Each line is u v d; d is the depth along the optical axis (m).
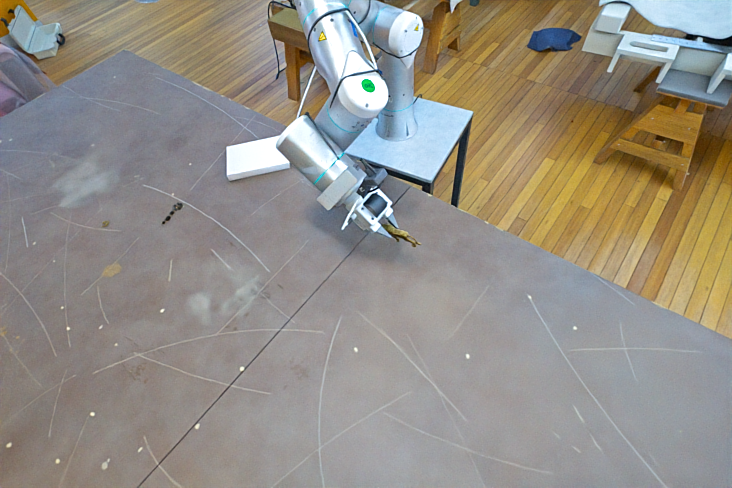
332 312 0.939
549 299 0.908
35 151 1.389
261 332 0.927
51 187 1.276
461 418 0.785
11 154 1.391
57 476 0.793
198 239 1.101
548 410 0.779
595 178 2.215
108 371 0.907
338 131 0.841
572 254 1.958
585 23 3.095
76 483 0.783
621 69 2.735
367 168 0.770
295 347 0.899
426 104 1.567
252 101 2.911
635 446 0.732
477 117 2.590
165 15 3.823
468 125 1.537
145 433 0.823
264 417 0.819
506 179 2.269
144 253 1.090
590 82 2.688
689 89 1.725
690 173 2.175
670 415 0.756
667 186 2.139
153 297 1.007
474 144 2.451
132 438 0.820
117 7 4.012
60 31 3.718
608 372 0.808
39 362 0.935
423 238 1.035
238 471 0.767
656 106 1.871
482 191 2.235
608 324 0.864
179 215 1.158
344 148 0.918
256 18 3.627
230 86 3.047
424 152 1.417
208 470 0.773
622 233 2.000
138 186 1.243
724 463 0.707
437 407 0.800
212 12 3.772
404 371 0.847
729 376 0.785
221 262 1.050
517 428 0.766
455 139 1.440
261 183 1.201
